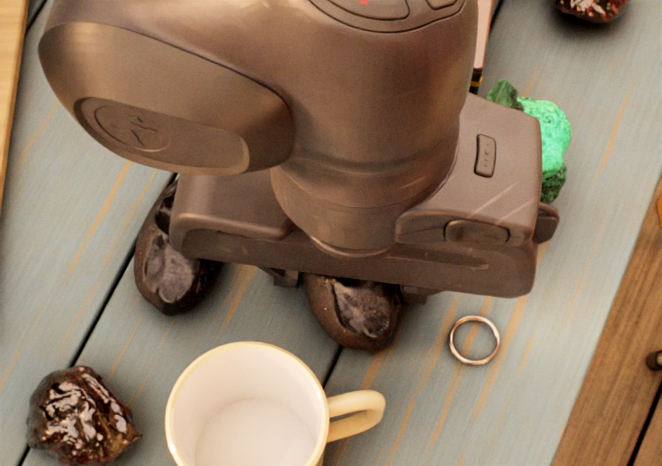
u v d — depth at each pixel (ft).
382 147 1.652
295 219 1.948
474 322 2.442
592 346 2.426
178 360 2.402
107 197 2.531
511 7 2.722
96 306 2.441
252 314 2.441
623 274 2.488
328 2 1.455
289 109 1.620
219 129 1.613
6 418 2.351
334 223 1.878
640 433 4.782
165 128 1.639
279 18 1.491
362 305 2.340
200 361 2.086
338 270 2.249
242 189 2.091
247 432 2.333
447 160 1.830
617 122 2.617
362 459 2.334
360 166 1.718
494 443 2.349
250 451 2.320
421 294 2.377
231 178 2.099
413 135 1.645
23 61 2.651
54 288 2.454
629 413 4.801
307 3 1.458
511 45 2.685
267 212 2.075
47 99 2.616
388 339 2.358
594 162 2.580
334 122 1.609
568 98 2.637
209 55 1.569
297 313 2.443
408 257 2.171
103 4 1.578
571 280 2.478
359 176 1.754
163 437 2.343
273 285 2.464
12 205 2.521
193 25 1.550
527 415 2.371
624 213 2.537
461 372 2.402
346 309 2.348
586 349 2.423
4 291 2.450
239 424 2.339
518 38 2.692
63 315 2.433
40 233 2.499
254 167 1.697
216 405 2.312
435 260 2.169
